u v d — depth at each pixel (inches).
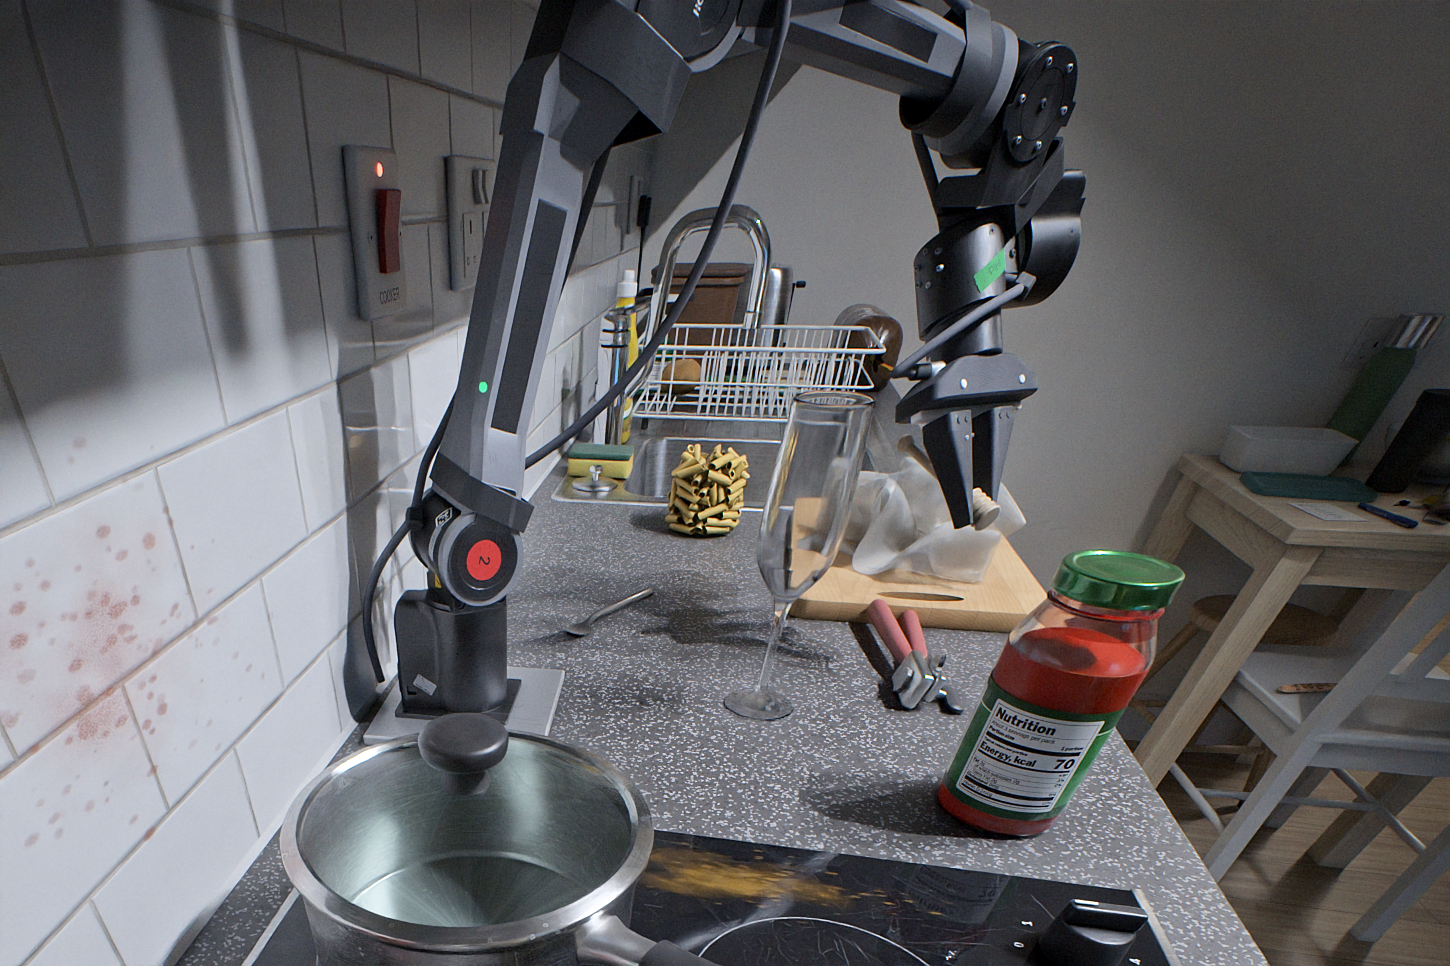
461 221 26.29
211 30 14.03
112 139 12.32
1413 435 60.54
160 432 14.46
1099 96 60.60
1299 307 65.67
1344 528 56.91
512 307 18.10
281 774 21.19
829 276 71.38
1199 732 87.58
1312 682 63.62
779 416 53.45
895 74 18.12
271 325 17.31
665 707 25.84
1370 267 63.23
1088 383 72.11
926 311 22.30
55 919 13.91
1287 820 80.08
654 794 22.12
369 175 19.72
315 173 18.01
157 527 14.80
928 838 20.40
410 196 23.04
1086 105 61.06
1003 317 70.45
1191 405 71.45
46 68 11.02
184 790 17.02
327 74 17.82
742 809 21.51
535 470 44.74
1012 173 20.16
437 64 23.35
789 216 69.32
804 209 68.79
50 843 13.49
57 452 12.29
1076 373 71.84
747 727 24.78
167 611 15.48
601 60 15.52
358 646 24.75
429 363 26.60
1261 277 65.03
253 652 18.81
